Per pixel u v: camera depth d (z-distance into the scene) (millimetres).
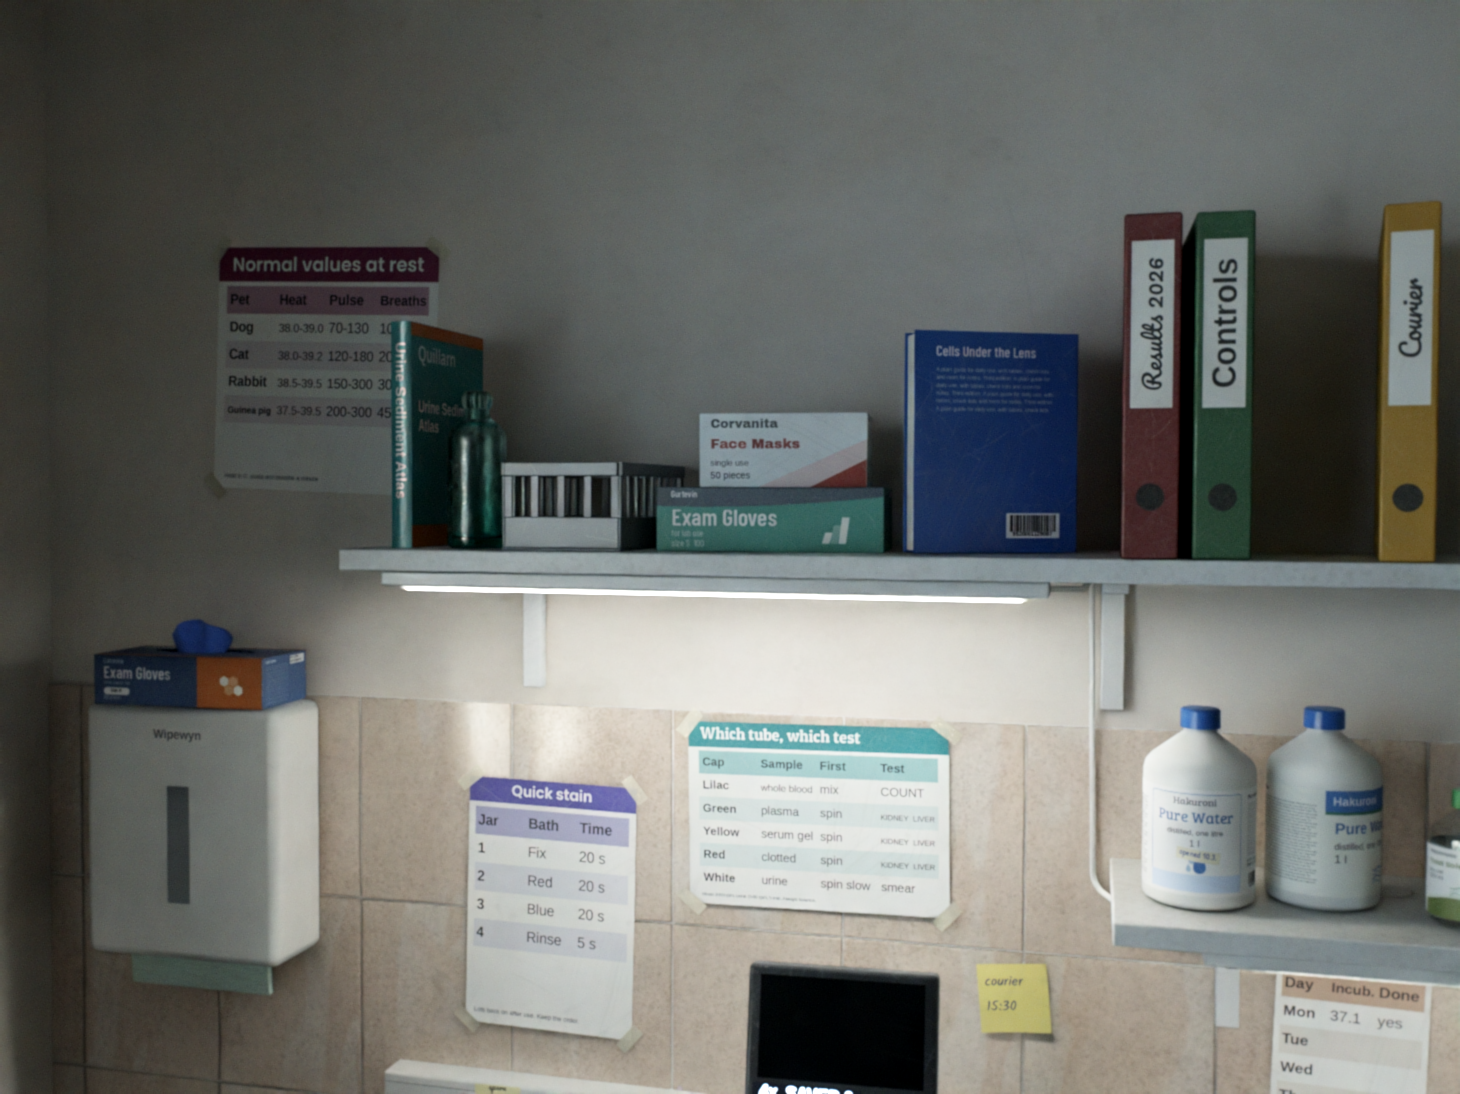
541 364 1686
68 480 1856
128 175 1820
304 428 1766
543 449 1689
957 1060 1578
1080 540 1537
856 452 1427
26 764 1827
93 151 1832
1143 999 1526
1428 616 1452
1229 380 1267
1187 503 1337
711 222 1629
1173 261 1270
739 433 1444
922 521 1382
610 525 1431
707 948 1647
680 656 1654
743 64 1615
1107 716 1535
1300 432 1478
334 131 1746
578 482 1652
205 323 1798
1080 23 1521
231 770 1676
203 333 1799
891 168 1576
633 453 1661
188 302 1804
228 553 1799
